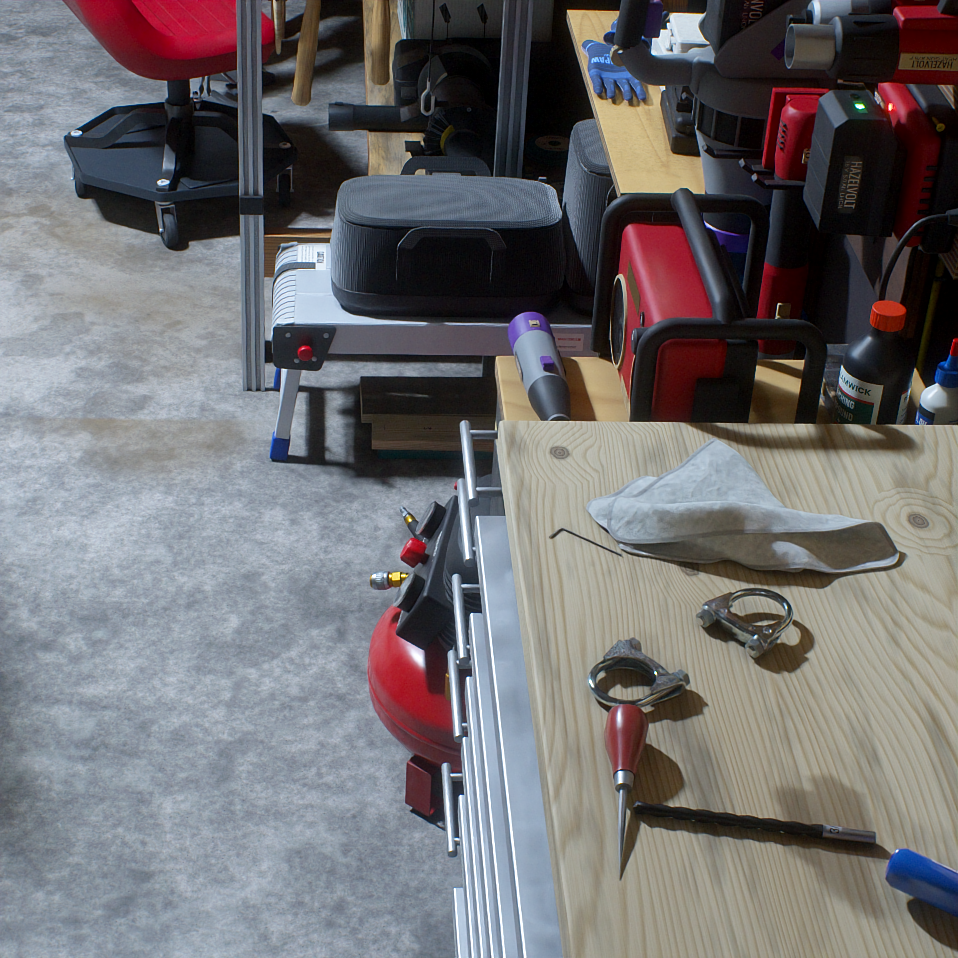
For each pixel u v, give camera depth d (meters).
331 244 3.268
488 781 1.608
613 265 2.008
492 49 3.973
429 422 3.468
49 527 3.192
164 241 4.076
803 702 1.417
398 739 2.613
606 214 1.980
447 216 3.180
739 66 2.311
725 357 1.776
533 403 1.929
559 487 1.645
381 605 3.057
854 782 1.345
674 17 2.966
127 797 2.657
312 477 3.360
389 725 2.620
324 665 2.922
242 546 3.174
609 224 1.981
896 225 1.926
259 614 3.021
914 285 2.066
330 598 3.065
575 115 3.940
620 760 1.324
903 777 1.352
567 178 3.308
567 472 1.666
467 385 3.585
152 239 4.111
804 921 1.231
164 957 2.415
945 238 1.912
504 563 1.681
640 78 2.366
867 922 1.233
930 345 2.219
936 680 1.447
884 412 1.817
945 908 1.226
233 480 3.339
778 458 1.702
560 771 1.340
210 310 3.856
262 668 2.908
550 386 1.923
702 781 1.338
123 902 2.491
